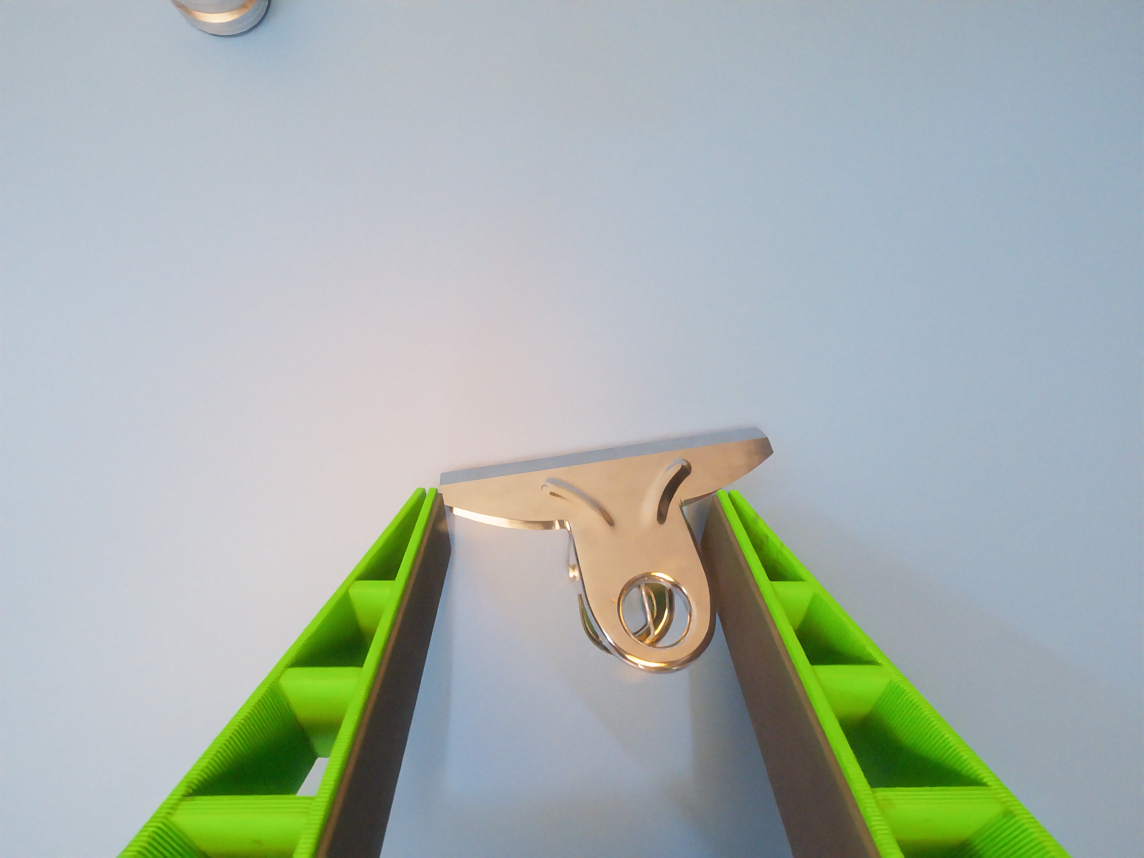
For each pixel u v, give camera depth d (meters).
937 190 0.130
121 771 0.100
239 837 0.053
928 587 0.126
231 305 0.106
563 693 0.113
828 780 0.057
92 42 0.104
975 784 0.056
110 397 0.102
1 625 0.098
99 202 0.103
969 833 0.056
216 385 0.105
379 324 0.110
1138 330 0.138
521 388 0.114
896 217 0.129
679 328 0.119
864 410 0.125
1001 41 0.135
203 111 0.107
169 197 0.105
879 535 0.125
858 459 0.125
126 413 0.103
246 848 0.054
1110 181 0.138
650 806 0.115
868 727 0.070
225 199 0.107
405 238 0.111
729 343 0.121
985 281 0.131
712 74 0.123
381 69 0.112
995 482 0.130
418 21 0.114
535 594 0.113
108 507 0.102
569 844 0.112
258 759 0.061
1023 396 0.132
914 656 0.125
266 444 0.106
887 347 0.127
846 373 0.125
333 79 0.111
